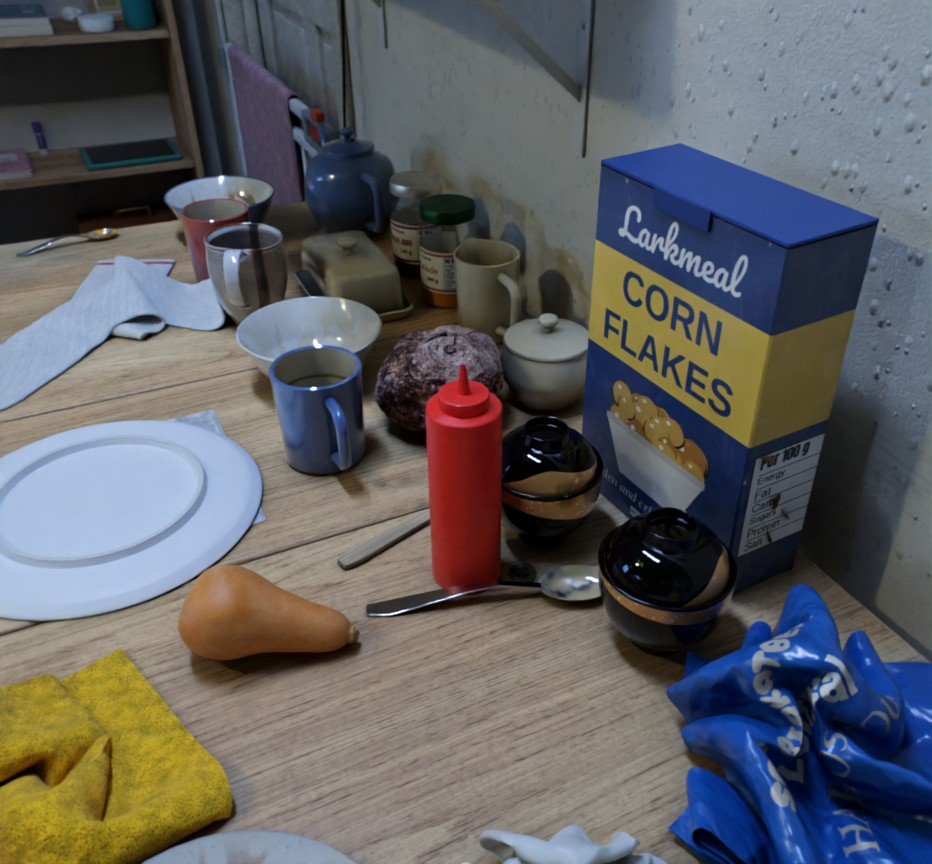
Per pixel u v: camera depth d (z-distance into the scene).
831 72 0.665
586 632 0.695
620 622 0.646
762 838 0.548
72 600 0.716
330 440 0.838
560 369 0.906
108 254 1.298
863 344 0.696
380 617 0.709
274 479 0.857
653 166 0.683
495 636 0.692
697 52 0.787
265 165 2.267
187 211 1.179
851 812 0.568
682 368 0.681
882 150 0.641
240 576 0.655
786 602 0.645
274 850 0.538
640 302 0.703
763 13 0.711
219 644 0.639
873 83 0.636
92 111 2.729
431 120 1.335
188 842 0.539
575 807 0.576
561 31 0.969
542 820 0.569
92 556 0.744
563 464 0.717
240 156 2.574
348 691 0.651
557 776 0.594
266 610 0.649
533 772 0.596
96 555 0.745
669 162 0.690
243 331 0.978
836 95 0.666
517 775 0.595
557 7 0.965
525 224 1.144
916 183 0.623
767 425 0.639
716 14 0.756
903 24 0.607
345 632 0.670
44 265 1.266
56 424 0.938
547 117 1.035
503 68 1.101
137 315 1.092
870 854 0.533
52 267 1.261
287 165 2.037
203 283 1.181
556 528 0.734
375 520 0.807
